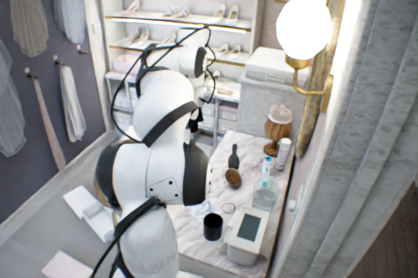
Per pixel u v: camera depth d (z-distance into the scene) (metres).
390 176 0.373
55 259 1.737
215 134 2.428
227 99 2.168
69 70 2.005
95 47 2.362
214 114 2.349
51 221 2.045
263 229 1.018
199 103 0.908
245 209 1.098
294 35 0.512
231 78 2.454
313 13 0.487
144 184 0.461
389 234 1.973
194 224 1.172
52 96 2.021
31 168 1.975
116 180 0.468
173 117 0.470
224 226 1.166
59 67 2.014
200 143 2.568
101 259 0.438
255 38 1.978
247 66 1.535
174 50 0.736
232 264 1.018
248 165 1.496
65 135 2.254
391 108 0.313
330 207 0.447
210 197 1.302
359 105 0.339
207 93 2.210
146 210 0.451
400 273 1.694
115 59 2.530
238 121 1.739
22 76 1.722
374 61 0.303
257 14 1.858
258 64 1.524
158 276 0.488
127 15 2.241
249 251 0.944
